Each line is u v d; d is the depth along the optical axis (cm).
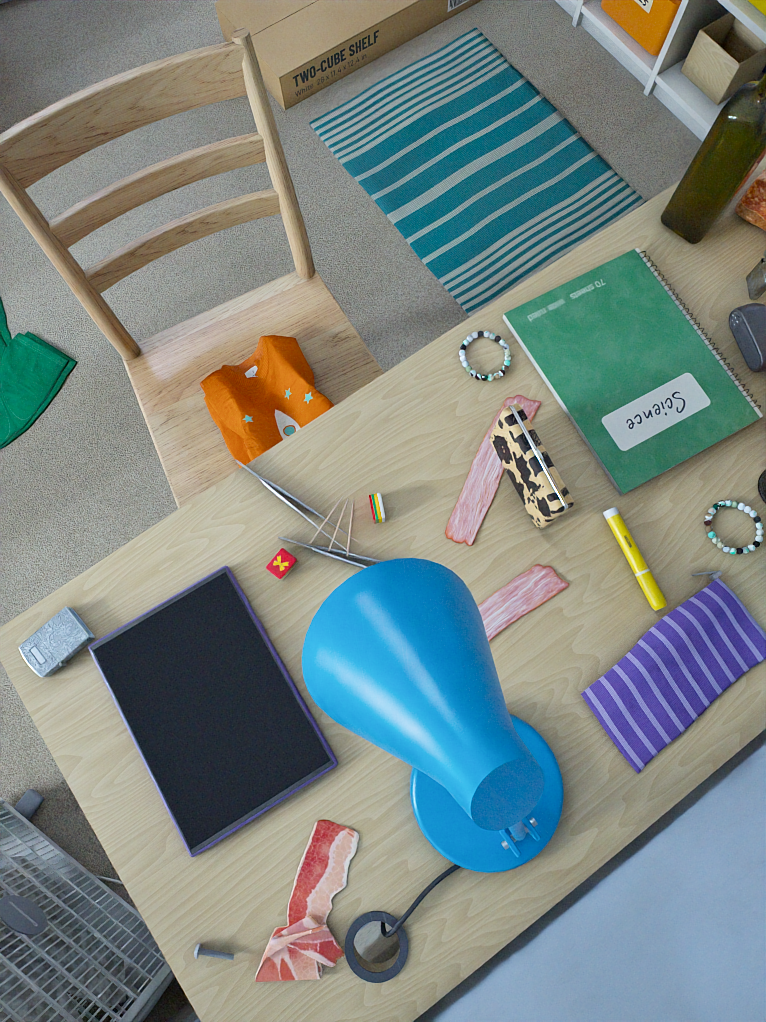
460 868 65.1
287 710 67.9
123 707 68.1
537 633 70.9
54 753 68.2
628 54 178.8
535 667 70.0
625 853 67.8
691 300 81.0
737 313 77.4
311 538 73.8
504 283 166.2
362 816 66.4
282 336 108.3
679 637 68.9
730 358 79.0
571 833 65.8
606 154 176.9
